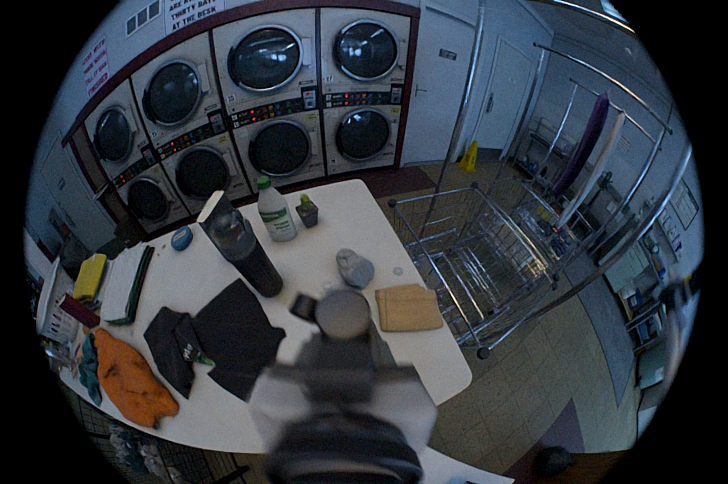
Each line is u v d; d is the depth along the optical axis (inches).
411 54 50.13
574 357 33.13
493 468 17.36
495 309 44.34
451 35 46.64
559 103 62.58
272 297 16.89
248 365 12.02
